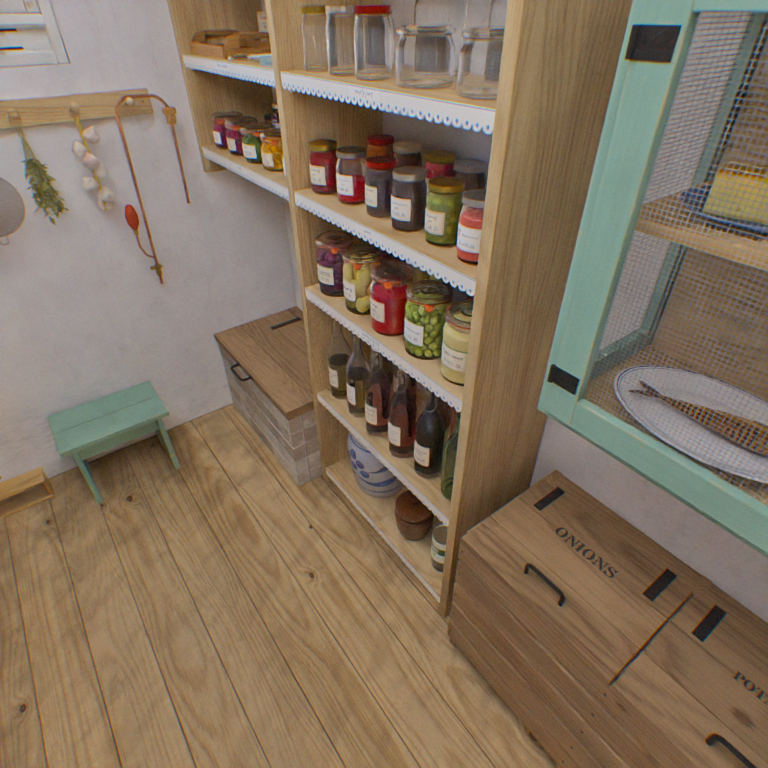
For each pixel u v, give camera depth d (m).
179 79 1.644
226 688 1.412
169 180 1.774
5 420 1.836
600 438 0.741
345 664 1.460
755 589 1.004
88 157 1.532
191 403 2.280
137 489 1.995
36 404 1.874
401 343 1.245
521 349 1.045
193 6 1.547
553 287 1.002
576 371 0.731
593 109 0.811
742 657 0.932
